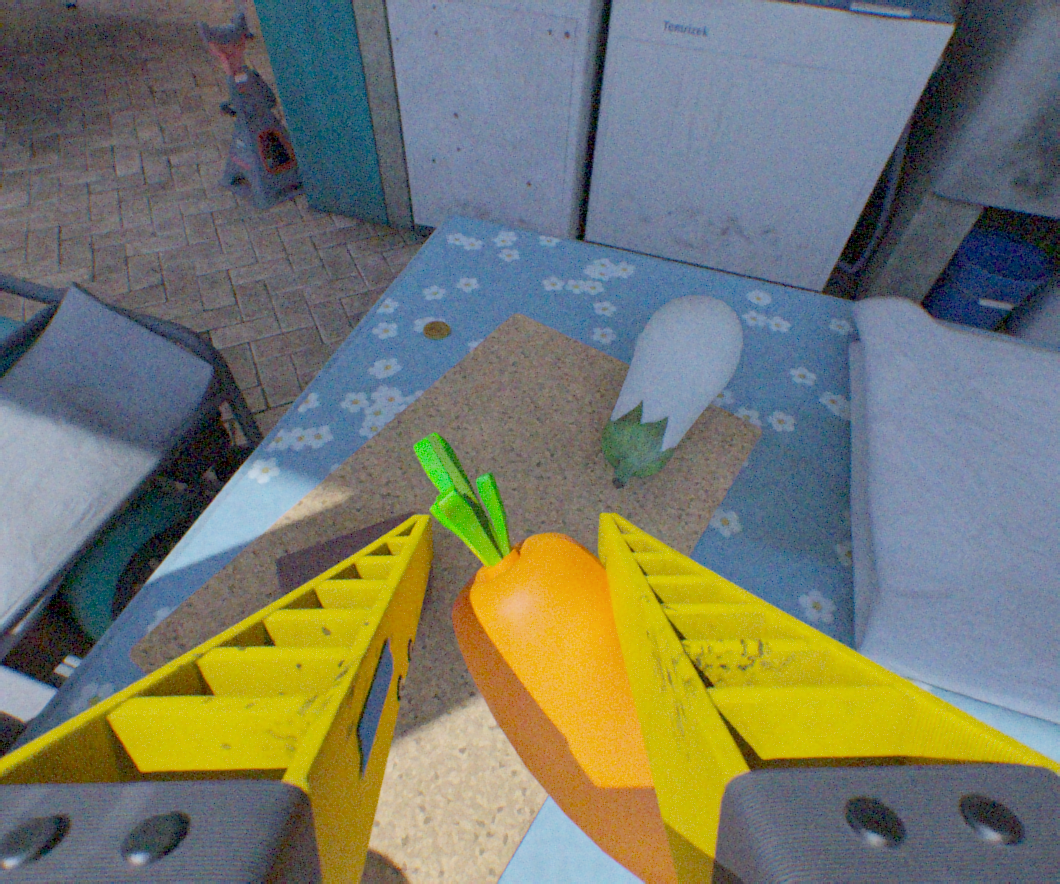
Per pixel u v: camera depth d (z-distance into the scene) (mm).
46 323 916
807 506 422
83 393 898
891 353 469
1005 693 327
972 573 360
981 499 407
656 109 1666
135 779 69
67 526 795
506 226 636
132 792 54
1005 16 1407
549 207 1859
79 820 51
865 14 1375
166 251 2057
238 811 52
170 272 1985
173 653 341
